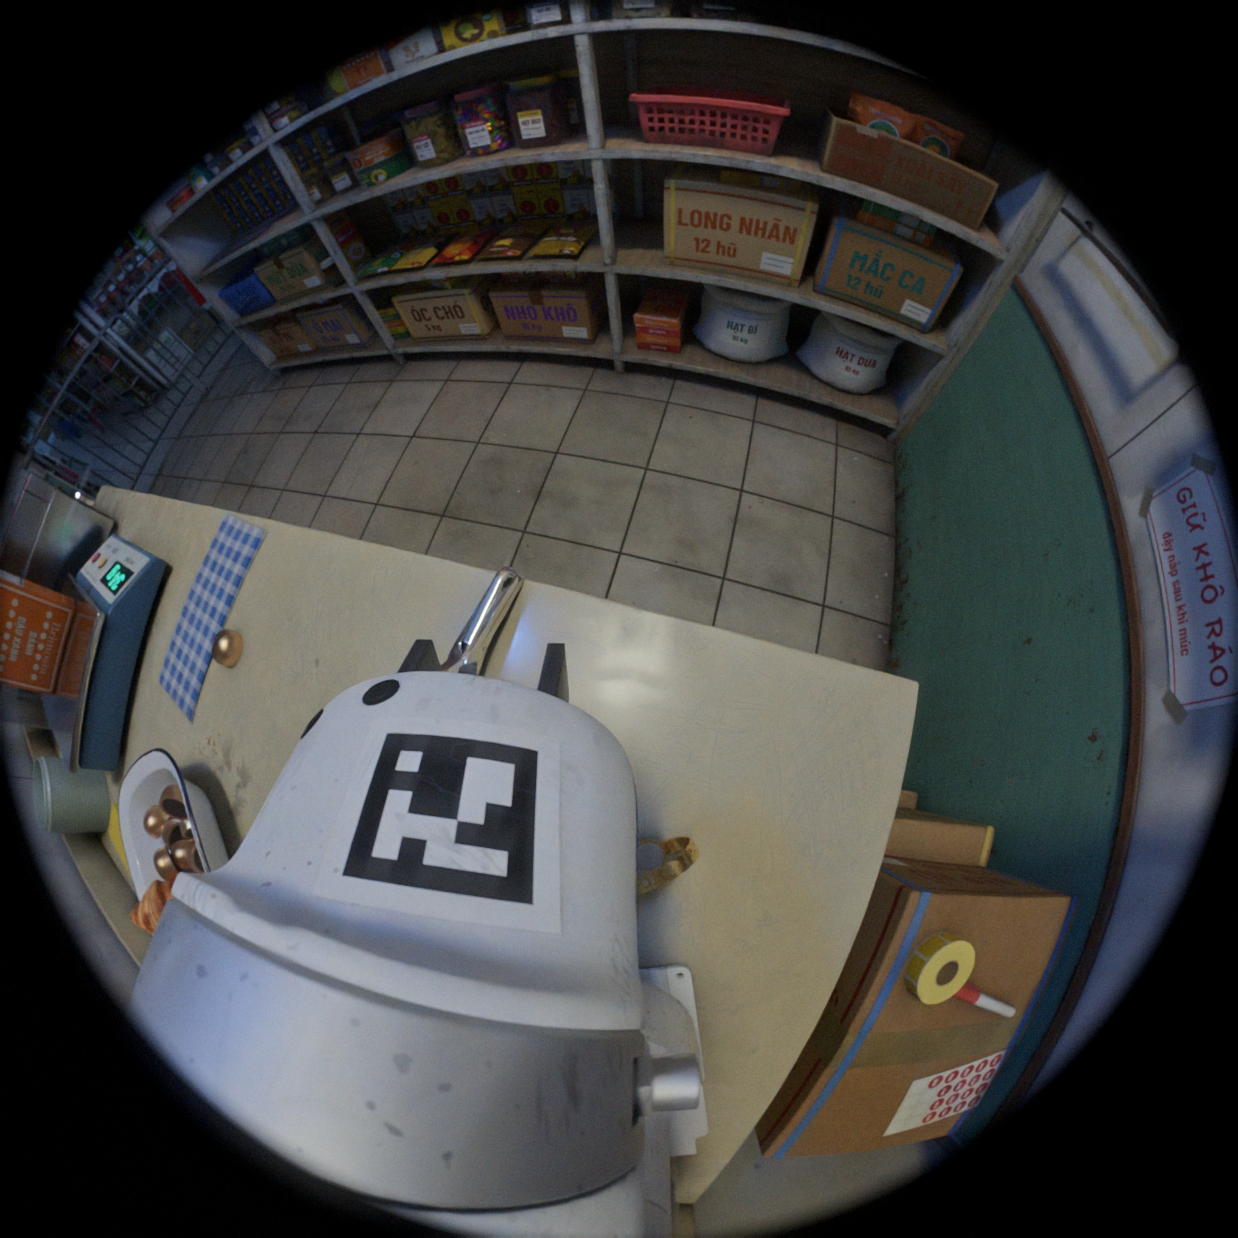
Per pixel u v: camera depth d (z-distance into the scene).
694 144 0.559
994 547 0.642
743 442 1.259
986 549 0.670
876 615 1.088
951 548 0.812
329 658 0.320
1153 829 0.181
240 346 1.879
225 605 0.343
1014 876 0.351
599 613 0.312
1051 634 0.453
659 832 0.270
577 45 0.303
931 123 0.331
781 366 1.220
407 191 0.880
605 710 0.294
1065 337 0.372
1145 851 0.180
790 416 1.278
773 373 1.213
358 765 0.053
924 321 0.771
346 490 1.344
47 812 0.180
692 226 0.770
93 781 0.279
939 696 0.756
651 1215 0.057
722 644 0.300
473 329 1.307
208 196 0.642
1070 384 0.382
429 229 1.060
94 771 0.290
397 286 1.302
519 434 1.329
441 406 1.403
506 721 0.065
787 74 0.396
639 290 1.310
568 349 1.298
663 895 0.258
